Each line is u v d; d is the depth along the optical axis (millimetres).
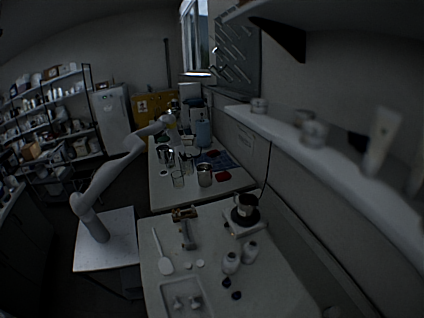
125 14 2185
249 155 1071
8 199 673
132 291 895
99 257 612
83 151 2874
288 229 672
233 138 1261
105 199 2049
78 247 633
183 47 2337
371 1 91
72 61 2228
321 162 253
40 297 533
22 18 597
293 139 338
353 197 184
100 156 3191
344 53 320
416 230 81
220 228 717
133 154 751
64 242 1295
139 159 3030
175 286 466
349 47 295
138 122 2824
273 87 698
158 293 422
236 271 523
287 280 455
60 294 718
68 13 1275
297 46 450
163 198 901
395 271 177
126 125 2750
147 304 389
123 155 3010
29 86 1801
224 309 387
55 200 1692
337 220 461
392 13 80
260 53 693
